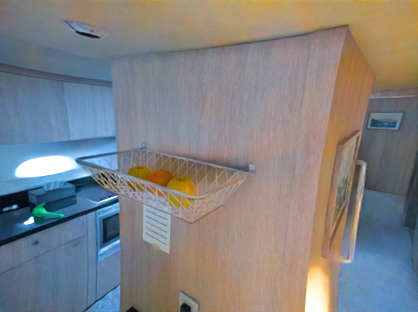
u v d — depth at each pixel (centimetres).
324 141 50.8
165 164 81.7
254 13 39.9
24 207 194.9
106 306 215.9
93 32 54.1
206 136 69.4
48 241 175.2
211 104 66.5
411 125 483.3
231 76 61.6
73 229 186.5
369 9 40.9
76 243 189.9
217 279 75.8
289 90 53.7
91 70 143.9
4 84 174.4
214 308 78.4
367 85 103.5
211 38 55.5
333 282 120.7
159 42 62.1
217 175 69.3
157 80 77.3
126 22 48.2
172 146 78.3
